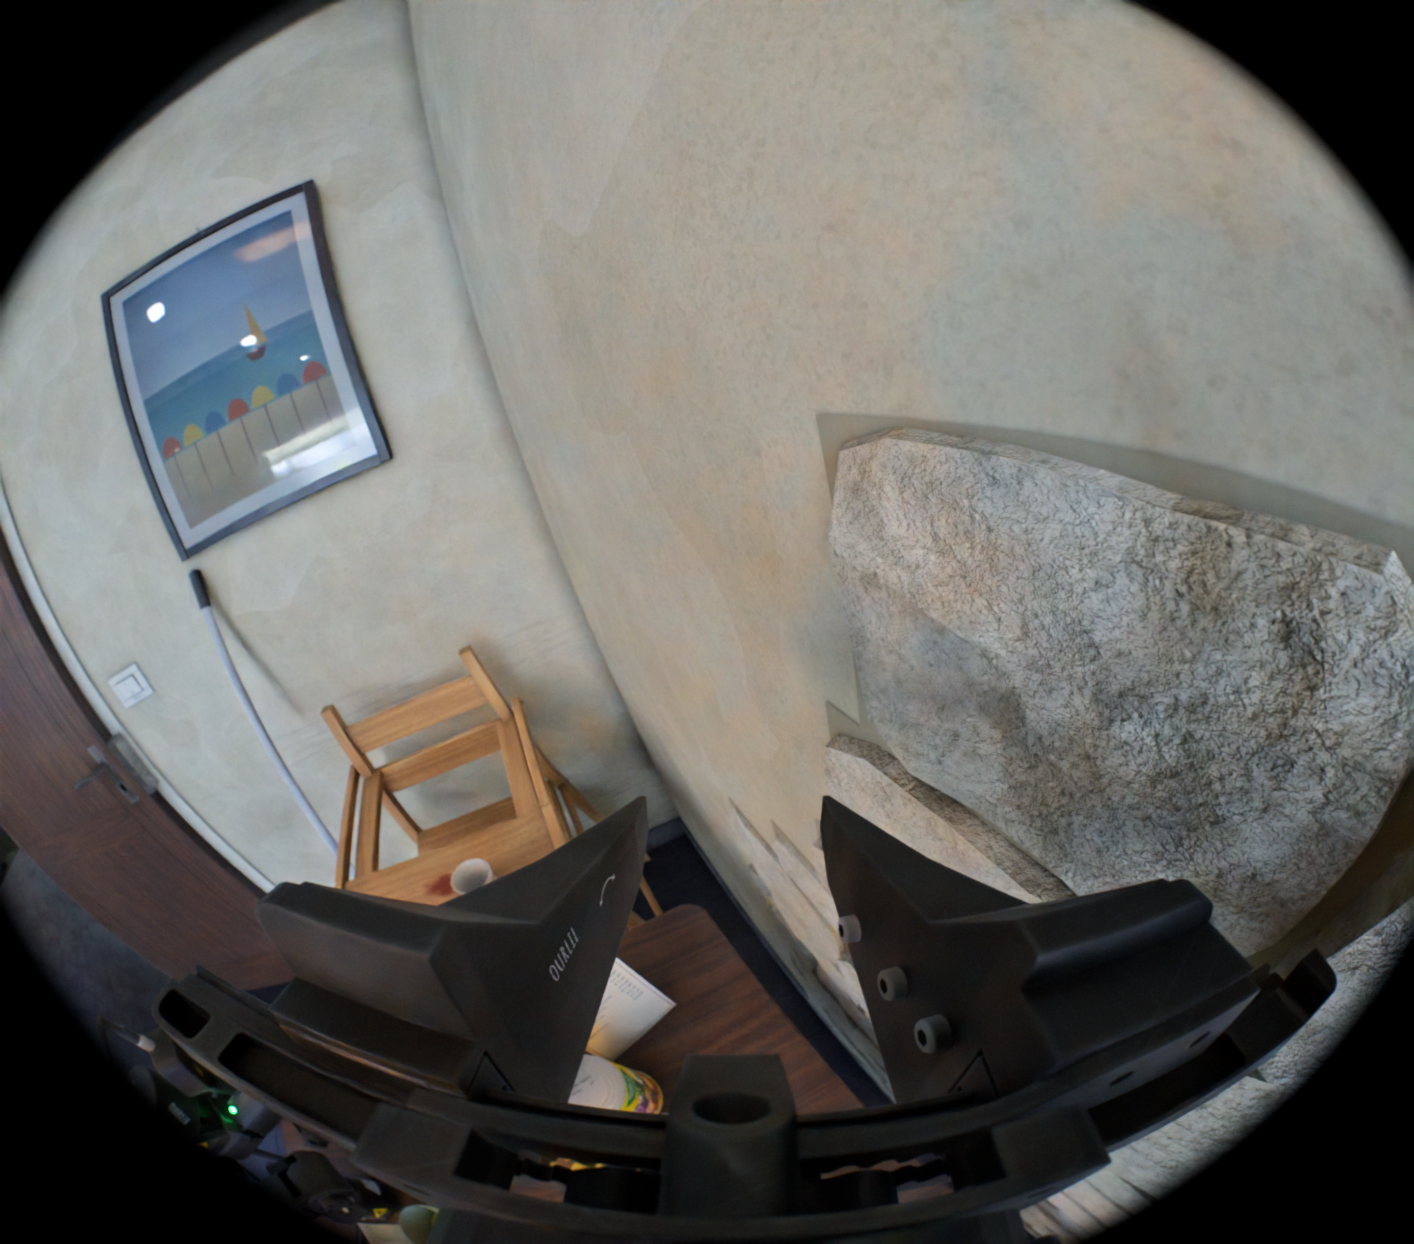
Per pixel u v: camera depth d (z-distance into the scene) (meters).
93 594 0.559
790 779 0.280
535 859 0.634
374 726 0.872
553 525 0.885
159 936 0.719
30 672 0.443
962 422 0.085
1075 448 0.065
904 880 0.071
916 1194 0.181
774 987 0.987
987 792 0.117
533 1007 0.054
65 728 0.521
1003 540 0.083
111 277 0.358
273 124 0.395
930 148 0.055
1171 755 0.062
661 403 0.207
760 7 0.052
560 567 1.048
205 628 0.728
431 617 0.961
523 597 1.035
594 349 0.255
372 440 0.774
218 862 0.810
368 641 0.914
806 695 0.208
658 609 0.390
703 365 0.161
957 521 0.091
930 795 0.141
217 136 0.336
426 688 1.004
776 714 0.252
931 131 0.052
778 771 0.294
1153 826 0.068
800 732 0.233
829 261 0.091
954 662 0.111
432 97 0.413
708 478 0.200
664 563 0.315
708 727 0.422
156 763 0.717
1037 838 0.103
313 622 0.846
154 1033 0.100
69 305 0.314
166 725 0.719
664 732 0.735
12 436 0.321
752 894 0.775
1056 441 0.068
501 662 1.063
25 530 0.408
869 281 0.085
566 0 0.088
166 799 0.735
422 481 0.862
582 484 0.454
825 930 0.366
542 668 1.111
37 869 0.444
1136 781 0.070
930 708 0.126
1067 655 0.080
